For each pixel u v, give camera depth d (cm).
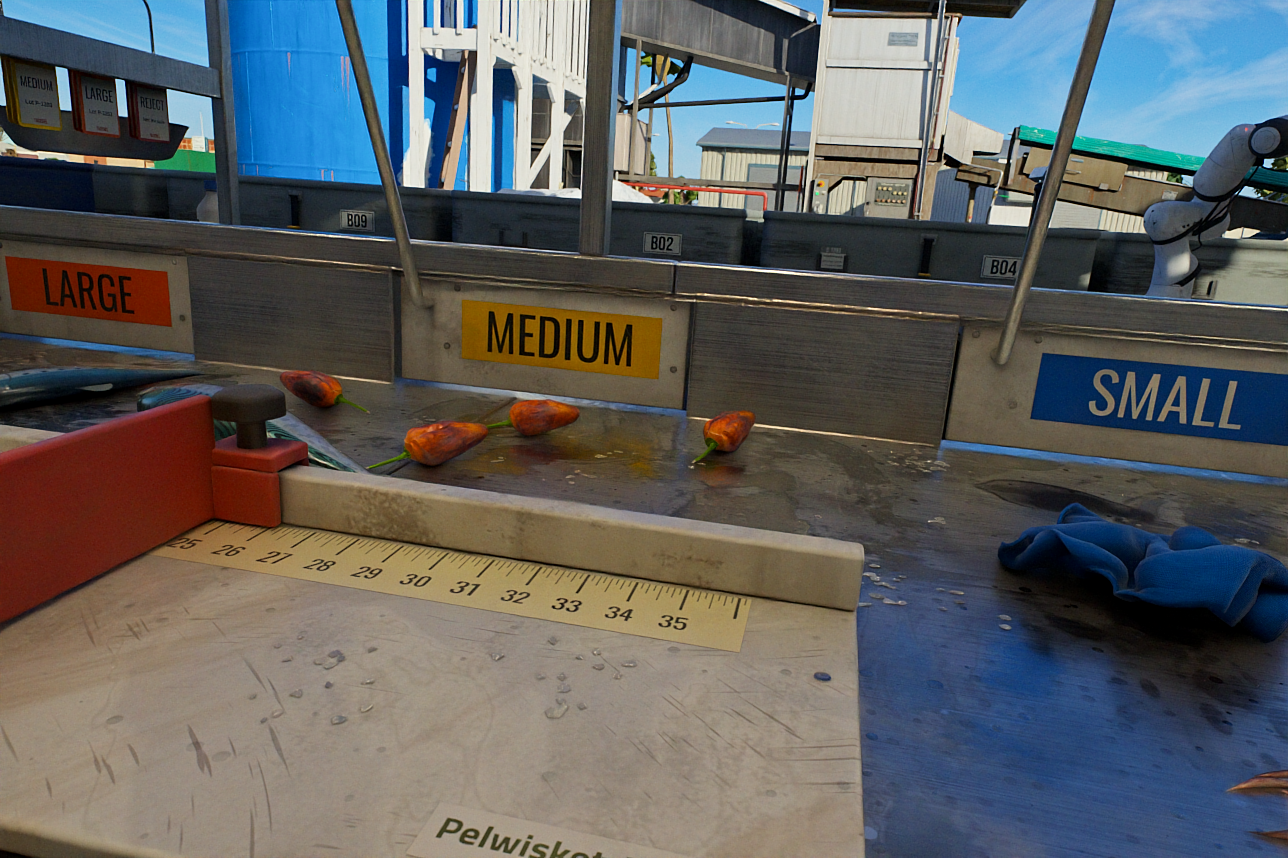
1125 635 42.8
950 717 34.9
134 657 33.0
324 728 29.5
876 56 914.0
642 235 372.0
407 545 44.4
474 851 24.5
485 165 645.1
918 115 918.0
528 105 713.7
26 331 94.2
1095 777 31.8
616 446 68.7
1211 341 68.5
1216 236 257.2
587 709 31.4
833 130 940.0
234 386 45.2
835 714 32.0
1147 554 45.0
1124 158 961.3
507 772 27.8
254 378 83.4
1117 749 33.6
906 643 40.6
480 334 82.5
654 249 371.9
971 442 74.7
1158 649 41.6
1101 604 46.0
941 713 35.2
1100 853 28.1
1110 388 71.1
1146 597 42.0
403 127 697.6
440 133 714.2
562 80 788.9
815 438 74.6
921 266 353.0
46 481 35.6
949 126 922.2
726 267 75.1
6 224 90.5
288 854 24.0
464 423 61.8
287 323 85.9
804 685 33.8
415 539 44.3
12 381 68.3
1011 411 73.3
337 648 34.4
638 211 369.9
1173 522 59.3
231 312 87.1
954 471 67.7
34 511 35.2
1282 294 331.9
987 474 67.4
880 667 38.3
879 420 75.1
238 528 45.1
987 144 945.0
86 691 30.8
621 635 36.7
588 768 28.2
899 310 72.6
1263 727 35.8
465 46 630.3
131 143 156.9
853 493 61.0
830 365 74.9
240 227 84.8
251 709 30.3
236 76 716.0
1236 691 38.4
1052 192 60.5
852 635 38.0
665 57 1043.6
